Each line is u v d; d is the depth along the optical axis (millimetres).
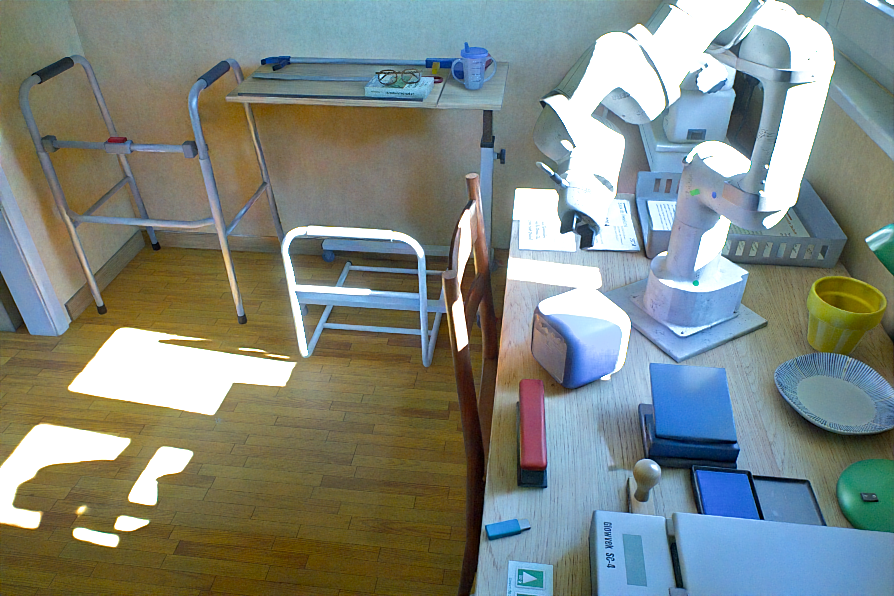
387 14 2192
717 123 1524
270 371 2188
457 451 1901
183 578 1596
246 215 2706
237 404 2067
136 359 2247
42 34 2196
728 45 841
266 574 1601
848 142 1320
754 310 1153
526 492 852
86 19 2331
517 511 829
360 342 2302
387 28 2217
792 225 1367
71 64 2192
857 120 1119
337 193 2595
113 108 2511
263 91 1995
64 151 2334
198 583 1585
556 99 851
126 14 2303
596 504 835
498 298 2498
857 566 686
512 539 797
